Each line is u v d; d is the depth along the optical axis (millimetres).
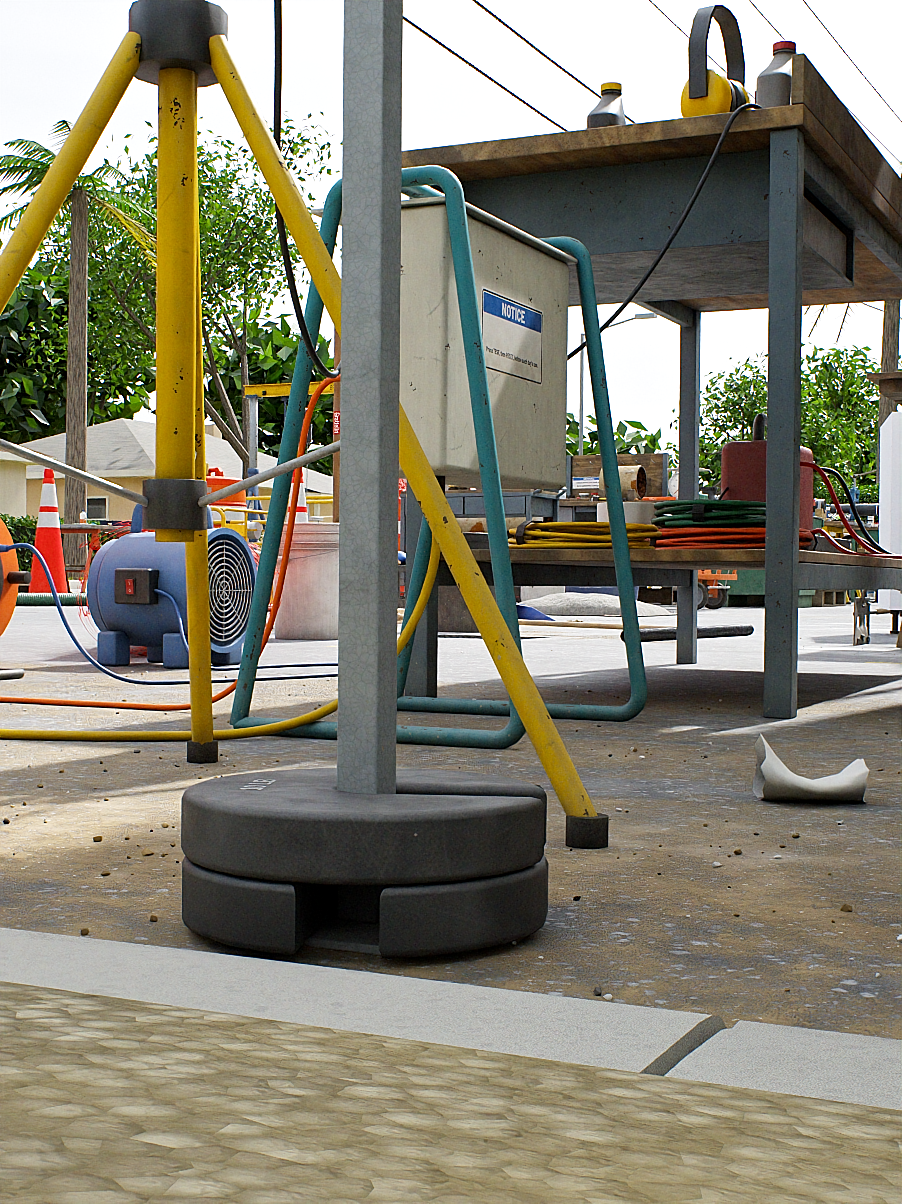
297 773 951
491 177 2577
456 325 1911
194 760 1675
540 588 10124
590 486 14202
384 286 873
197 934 840
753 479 3384
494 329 2010
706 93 2400
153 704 2339
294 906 795
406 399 1907
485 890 814
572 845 1165
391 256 880
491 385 2006
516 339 2073
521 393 2093
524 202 2557
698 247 2445
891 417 5900
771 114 2283
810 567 2422
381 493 874
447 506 1219
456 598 6003
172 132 1306
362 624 876
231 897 814
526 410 2109
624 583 2213
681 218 2294
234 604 3618
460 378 1924
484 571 2745
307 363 1944
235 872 813
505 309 2040
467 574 1204
